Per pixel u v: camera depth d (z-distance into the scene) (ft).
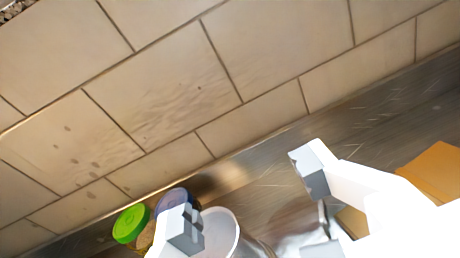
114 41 0.941
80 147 1.197
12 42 0.887
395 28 1.102
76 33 0.904
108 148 1.227
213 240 1.037
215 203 1.505
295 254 1.040
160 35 0.955
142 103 1.114
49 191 1.329
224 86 1.132
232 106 1.204
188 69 1.055
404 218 0.183
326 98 1.268
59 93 1.024
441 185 0.931
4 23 0.855
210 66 1.064
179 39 0.976
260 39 1.030
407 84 1.246
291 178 1.374
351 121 1.333
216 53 1.039
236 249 0.780
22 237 1.512
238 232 0.795
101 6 0.871
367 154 1.260
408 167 1.048
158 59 1.009
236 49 1.039
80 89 1.029
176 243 0.296
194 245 0.307
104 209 1.485
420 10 1.072
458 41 1.197
